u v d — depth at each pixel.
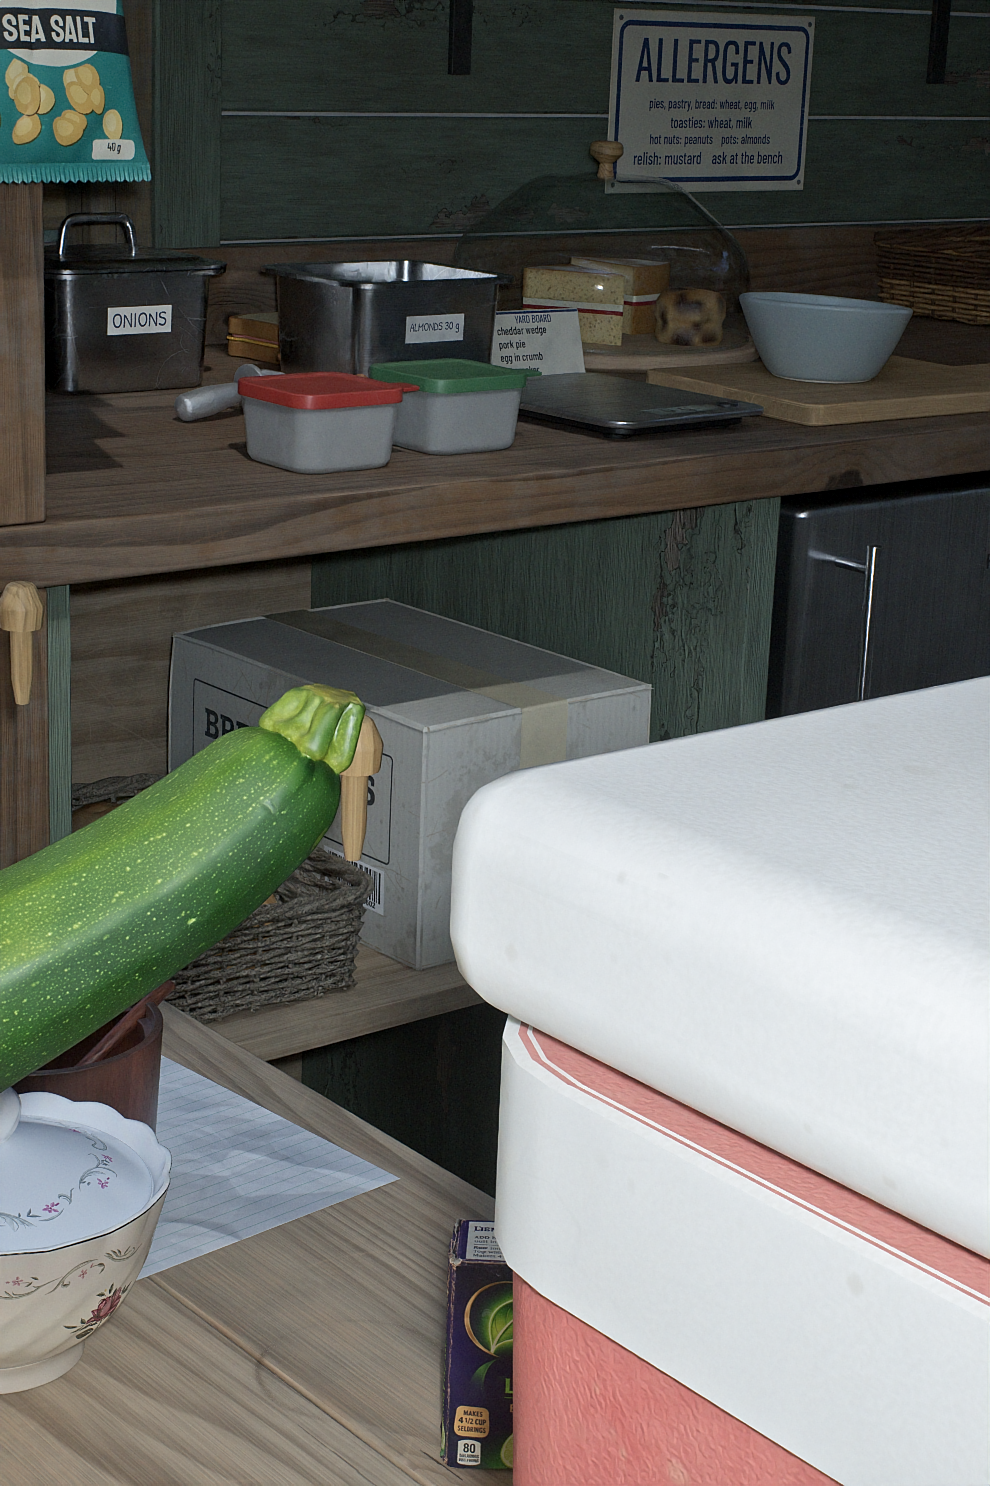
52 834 1.636
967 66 2.986
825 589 2.035
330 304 2.054
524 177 2.604
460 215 2.563
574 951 0.396
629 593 2.105
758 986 0.364
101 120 1.437
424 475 1.757
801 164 2.847
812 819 0.398
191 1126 1.007
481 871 0.412
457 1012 2.383
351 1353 0.845
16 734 1.571
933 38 2.920
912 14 2.909
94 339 2.028
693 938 0.375
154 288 2.049
